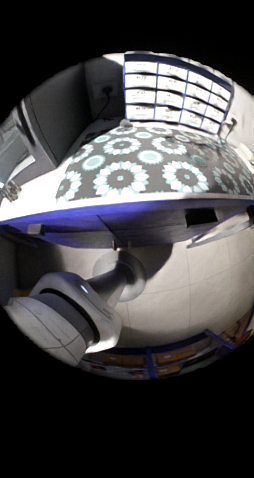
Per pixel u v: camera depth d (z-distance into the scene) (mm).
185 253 893
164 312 661
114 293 313
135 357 258
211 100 127
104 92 174
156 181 149
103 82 130
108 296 256
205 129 269
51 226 252
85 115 231
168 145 196
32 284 633
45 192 146
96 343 72
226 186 154
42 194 144
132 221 263
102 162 168
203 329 487
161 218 262
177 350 291
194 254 886
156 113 237
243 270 747
